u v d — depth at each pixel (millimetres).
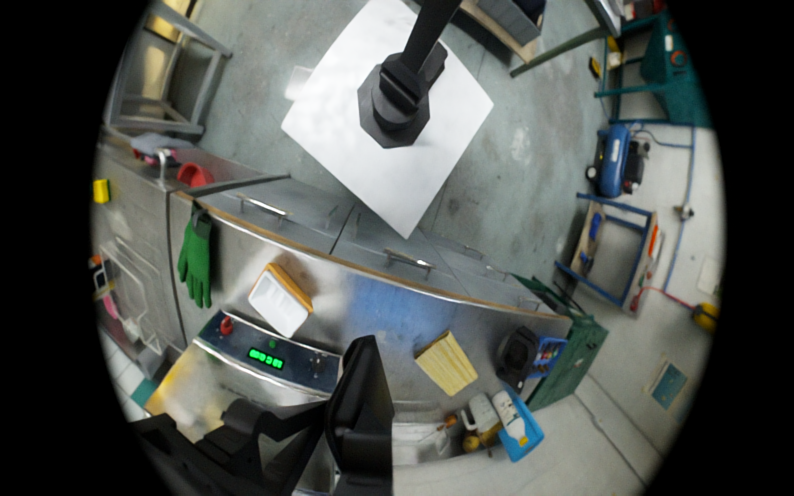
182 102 724
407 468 498
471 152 1278
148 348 241
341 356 400
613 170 1264
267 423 54
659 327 739
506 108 1242
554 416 826
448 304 439
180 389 138
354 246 545
